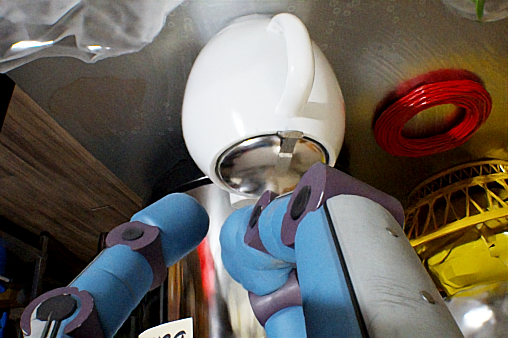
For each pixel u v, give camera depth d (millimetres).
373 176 489
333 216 66
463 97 353
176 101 350
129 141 393
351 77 342
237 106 220
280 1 273
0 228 2325
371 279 50
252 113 218
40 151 1721
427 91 348
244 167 229
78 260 2838
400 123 379
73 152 1748
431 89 346
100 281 103
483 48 321
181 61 312
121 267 110
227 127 222
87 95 334
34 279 2240
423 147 419
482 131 425
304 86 202
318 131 224
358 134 413
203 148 236
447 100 354
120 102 345
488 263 442
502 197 445
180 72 322
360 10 284
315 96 227
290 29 209
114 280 106
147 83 329
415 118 397
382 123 382
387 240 59
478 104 364
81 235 2482
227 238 121
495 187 488
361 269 53
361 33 302
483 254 443
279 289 118
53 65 303
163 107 356
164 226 127
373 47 315
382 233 61
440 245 456
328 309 51
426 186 504
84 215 2258
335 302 51
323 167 77
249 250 115
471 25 300
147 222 127
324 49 313
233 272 124
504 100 382
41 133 1619
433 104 358
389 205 77
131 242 119
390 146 408
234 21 285
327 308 51
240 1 271
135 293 110
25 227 2335
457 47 319
